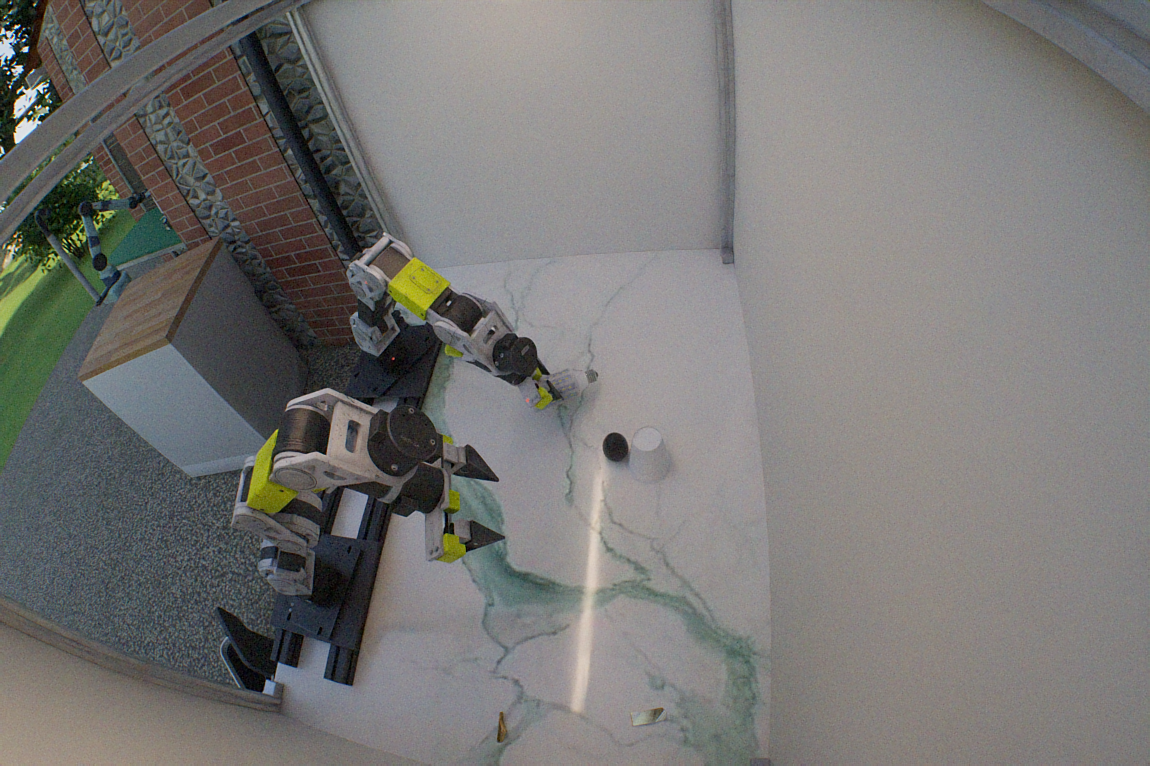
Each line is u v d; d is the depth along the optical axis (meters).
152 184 1.774
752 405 0.940
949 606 0.204
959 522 0.208
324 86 0.910
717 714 0.625
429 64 0.902
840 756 0.310
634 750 0.614
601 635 0.737
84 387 3.197
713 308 1.107
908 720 0.217
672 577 0.775
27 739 0.106
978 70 0.149
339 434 0.449
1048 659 0.111
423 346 1.118
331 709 0.704
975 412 0.199
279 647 0.749
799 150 0.496
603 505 0.876
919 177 0.238
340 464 0.429
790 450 0.643
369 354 1.058
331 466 0.424
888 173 0.281
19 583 1.978
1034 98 0.116
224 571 1.906
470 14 0.810
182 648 1.670
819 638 0.440
